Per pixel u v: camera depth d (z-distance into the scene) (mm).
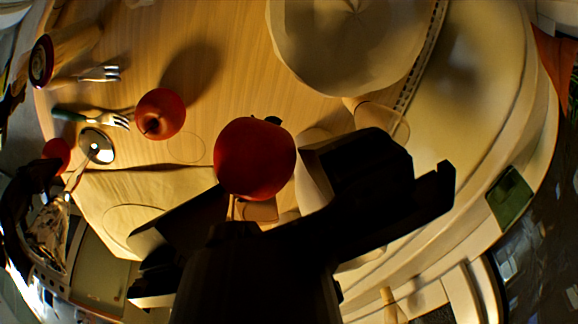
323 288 54
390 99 280
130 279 931
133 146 276
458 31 223
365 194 69
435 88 294
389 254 383
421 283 395
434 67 291
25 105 646
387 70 179
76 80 178
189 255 101
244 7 184
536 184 155
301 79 178
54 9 79
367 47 175
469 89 226
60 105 201
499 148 165
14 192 104
